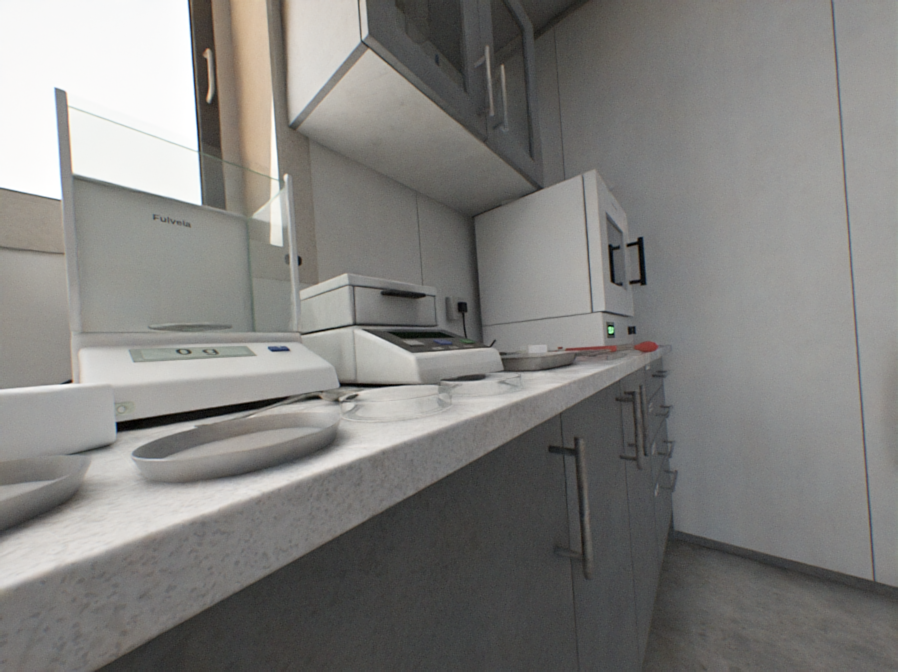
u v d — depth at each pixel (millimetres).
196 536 94
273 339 412
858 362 1079
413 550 212
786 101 1157
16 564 76
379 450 148
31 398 163
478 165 943
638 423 657
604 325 991
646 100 1433
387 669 190
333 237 819
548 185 1740
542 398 292
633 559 734
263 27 727
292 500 116
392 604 196
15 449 157
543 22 1700
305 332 540
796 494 1184
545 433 389
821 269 1121
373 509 142
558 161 1699
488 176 1008
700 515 1372
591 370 458
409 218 1038
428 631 218
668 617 1035
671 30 1364
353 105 685
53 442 170
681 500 1414
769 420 1222
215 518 98
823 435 1135
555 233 1054
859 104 1052
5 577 71
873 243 1046
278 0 734
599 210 983
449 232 1201
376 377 416
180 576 91
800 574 1175
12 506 95
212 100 819
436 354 402
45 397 168
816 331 1135
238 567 102
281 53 732
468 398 281
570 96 1644
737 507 1293
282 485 114
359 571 179
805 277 1146
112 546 82
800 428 1170
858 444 1085
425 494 223
